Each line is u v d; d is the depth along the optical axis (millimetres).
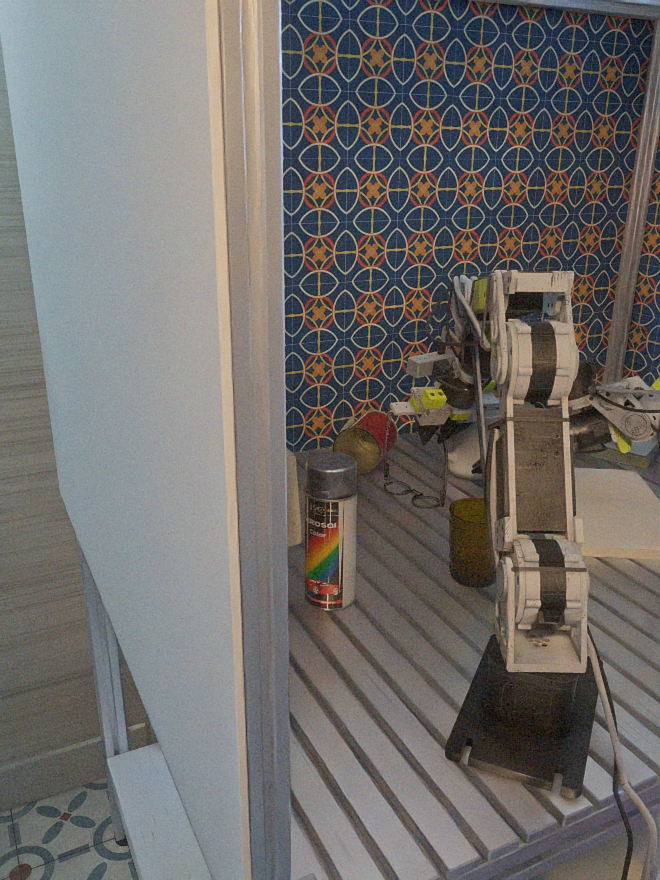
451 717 798
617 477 1345
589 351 1737
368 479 1376
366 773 726
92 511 948
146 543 655
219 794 551
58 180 783
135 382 593
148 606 694
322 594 971
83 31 566
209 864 624
